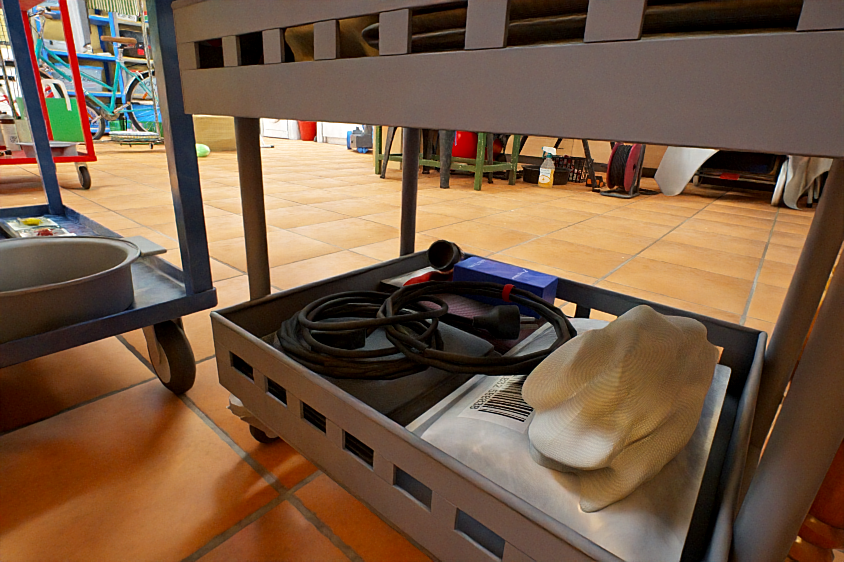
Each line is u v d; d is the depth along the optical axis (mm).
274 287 948
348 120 230
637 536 235
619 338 309
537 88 162
